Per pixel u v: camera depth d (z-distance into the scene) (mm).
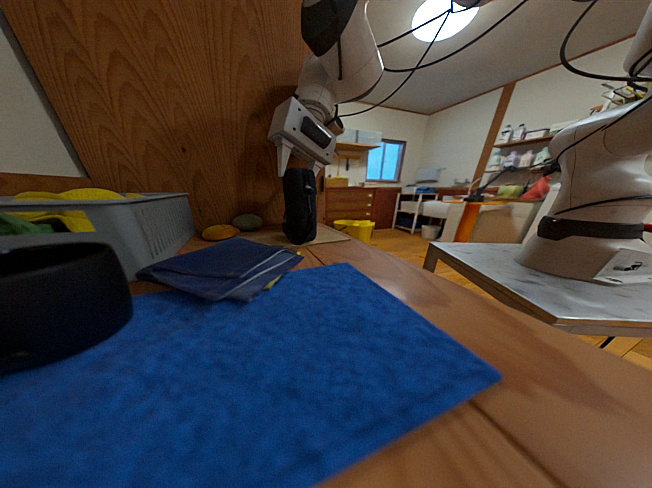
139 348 134
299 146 379
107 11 327
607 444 87
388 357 127
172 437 86
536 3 1188
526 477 77
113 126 385
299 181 319
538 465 81
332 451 82
